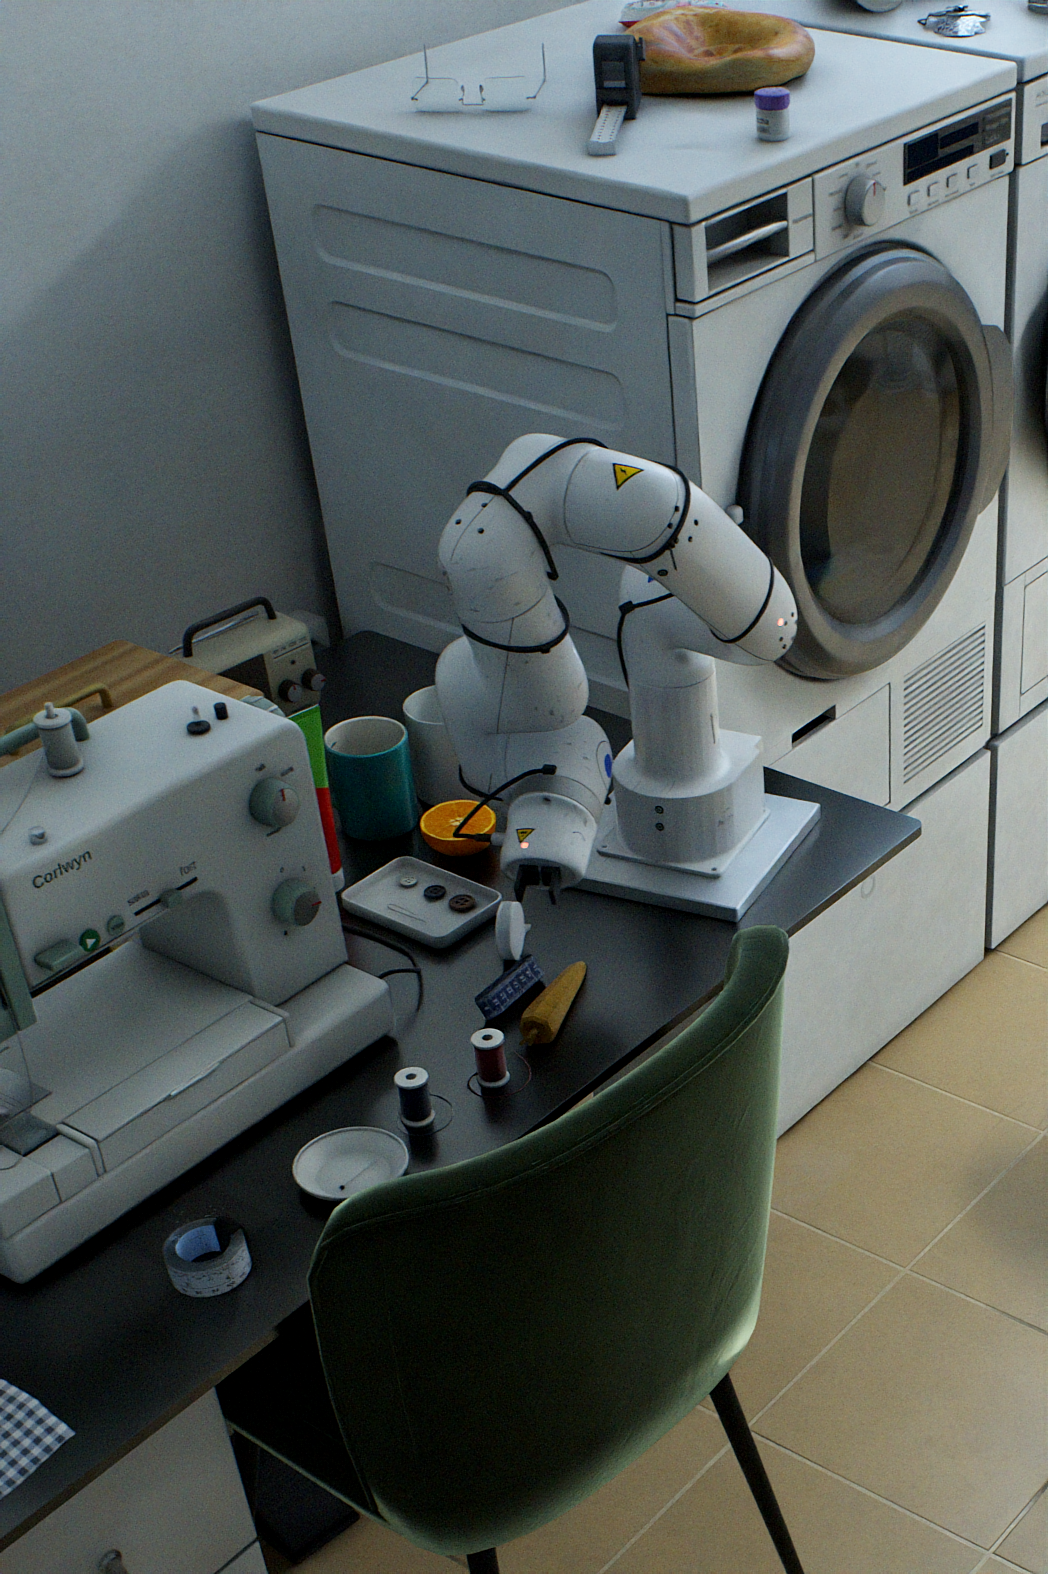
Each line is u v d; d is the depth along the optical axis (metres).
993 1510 2.455
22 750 2.034
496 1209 1.588
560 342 2.280
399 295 2.372
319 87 2.388
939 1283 2.739
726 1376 2.115
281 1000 1.840
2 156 2.185
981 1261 2.769
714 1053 1.694
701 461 2.267
